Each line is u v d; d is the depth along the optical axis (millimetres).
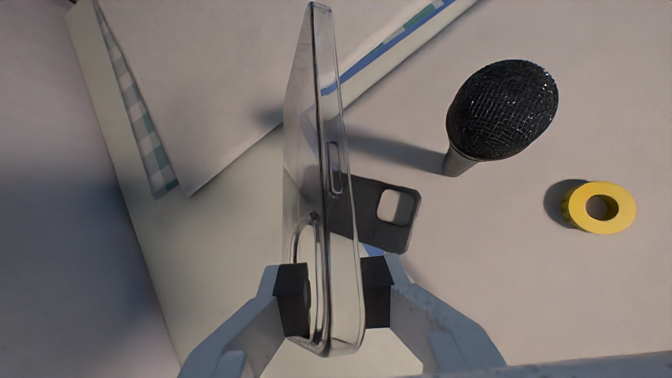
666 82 233
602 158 242
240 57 377
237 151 362
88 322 338
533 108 109
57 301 324
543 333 244
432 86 296
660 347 219
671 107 231
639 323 224
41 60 483
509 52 275
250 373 58
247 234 356
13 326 282
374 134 312
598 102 247
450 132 146
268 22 367
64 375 295
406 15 305
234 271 358
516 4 276
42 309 308
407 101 303
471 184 275
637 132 236
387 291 76
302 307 77
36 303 307
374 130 312
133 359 358
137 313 393
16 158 367
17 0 508
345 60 324
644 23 242
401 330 76
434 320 63
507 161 266
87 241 388
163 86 420
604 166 241
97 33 501
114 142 458
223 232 369
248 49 374
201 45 403
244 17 381
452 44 293
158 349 391
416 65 303
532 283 251
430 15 305
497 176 268
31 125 408
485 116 116
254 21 375
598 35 252
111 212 442
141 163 432
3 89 401
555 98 112
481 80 120
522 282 253
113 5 479
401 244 278
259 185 357
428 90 297
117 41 466
